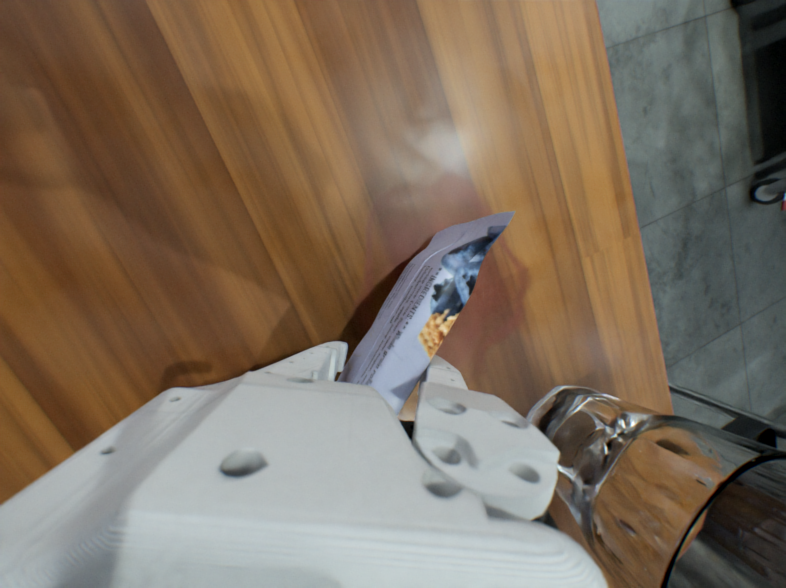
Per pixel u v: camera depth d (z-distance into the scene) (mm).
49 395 121
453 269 99
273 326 139
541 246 169
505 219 95
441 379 93
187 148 121
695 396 653
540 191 164
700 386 1308
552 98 158
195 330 131
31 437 121
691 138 1106
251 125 125
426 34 138
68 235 115
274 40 123
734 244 1240
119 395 127
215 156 124
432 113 144
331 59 130
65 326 119
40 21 105
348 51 131
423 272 109
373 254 146
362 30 131
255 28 121
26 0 103
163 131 118
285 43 124
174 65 116
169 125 118
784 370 1448
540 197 165
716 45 1076
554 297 176
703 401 638
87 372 123
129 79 113
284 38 124
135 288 123
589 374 191
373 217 143
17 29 104
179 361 131
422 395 52
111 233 118
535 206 165
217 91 121
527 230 166
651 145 1064
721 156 1155
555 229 170
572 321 182
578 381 190
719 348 1306
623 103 1011
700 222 1175
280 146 129
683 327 1231
